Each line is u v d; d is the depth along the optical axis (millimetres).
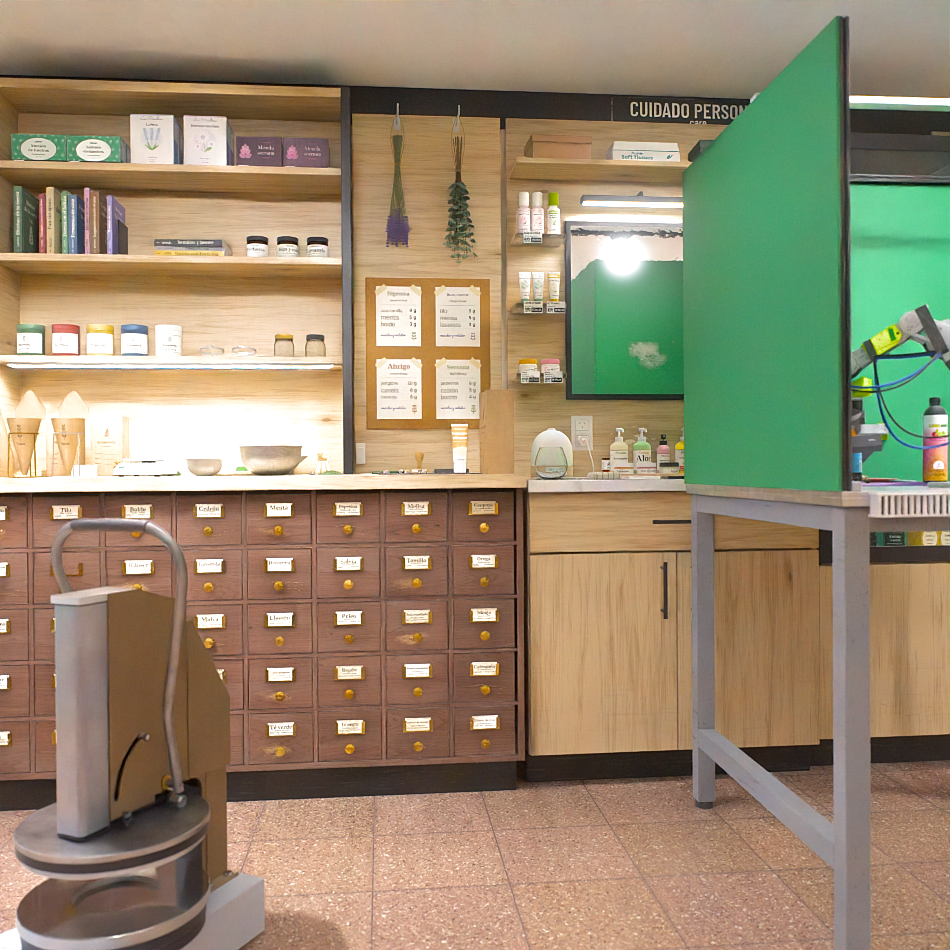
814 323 1782
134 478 2511
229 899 1778
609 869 2161
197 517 2562
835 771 1744
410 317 3060
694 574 2553
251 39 2726
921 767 2871
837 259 1688
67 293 2961
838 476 1691
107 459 2841
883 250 2634
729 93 3148
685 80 3039
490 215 3093
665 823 2437
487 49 2804
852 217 2625
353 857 2239
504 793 2672
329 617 2604
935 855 2223
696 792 2550
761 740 2761
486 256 3093
